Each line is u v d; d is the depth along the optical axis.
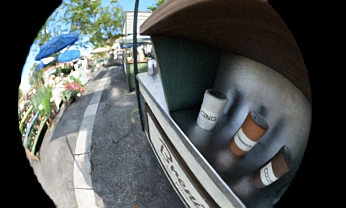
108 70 5.482
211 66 0.262
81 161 0.734
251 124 0.122
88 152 0.892
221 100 0.175
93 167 0.736
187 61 0.214
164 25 0.084
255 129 0.112
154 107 0.455
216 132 0.223
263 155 0.130
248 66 0.175
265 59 0.079
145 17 1.758
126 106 1.877
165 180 0.775
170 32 0.122
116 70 5.213
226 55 0.231
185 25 0.077
